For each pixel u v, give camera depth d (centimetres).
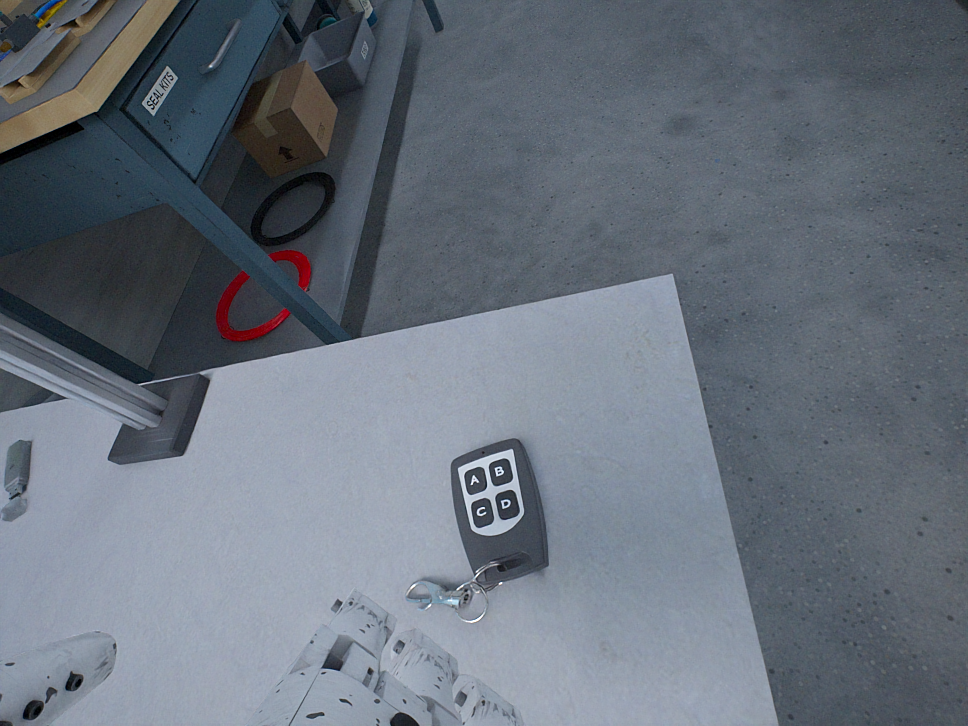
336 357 34.0
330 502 28.2
